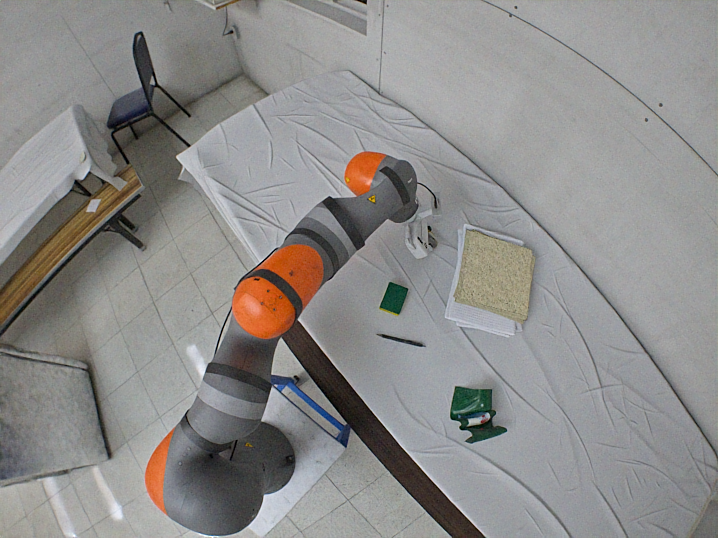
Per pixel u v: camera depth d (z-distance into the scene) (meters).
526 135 0.785
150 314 1.593
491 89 0.779
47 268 1.239
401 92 1.112
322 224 0.606
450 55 0.807
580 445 0.671
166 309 1.606
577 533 0.561
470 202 0.986
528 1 0.501
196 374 1.466
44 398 0.987
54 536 0.983
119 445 1.279
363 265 0.902
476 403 0.707
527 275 0.822
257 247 0.909
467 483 0.654
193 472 0.436
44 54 1.171
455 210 0.974
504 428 0.677
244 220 0.949
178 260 1.728
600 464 0.640
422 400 0.752
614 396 0.718
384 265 0.901
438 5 0.699
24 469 0.703
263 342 0.588
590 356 0.773
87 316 1.577
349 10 1.117
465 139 1.010
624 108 0.488
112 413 1.349
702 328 0.541
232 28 1.882
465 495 0.637
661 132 0.442
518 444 0.691
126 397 1.394
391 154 1.067
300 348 1.104
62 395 1.113
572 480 0.631
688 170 0.427
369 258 0.910
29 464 0.737
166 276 1.688
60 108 1.506
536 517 0.599
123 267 1.714
